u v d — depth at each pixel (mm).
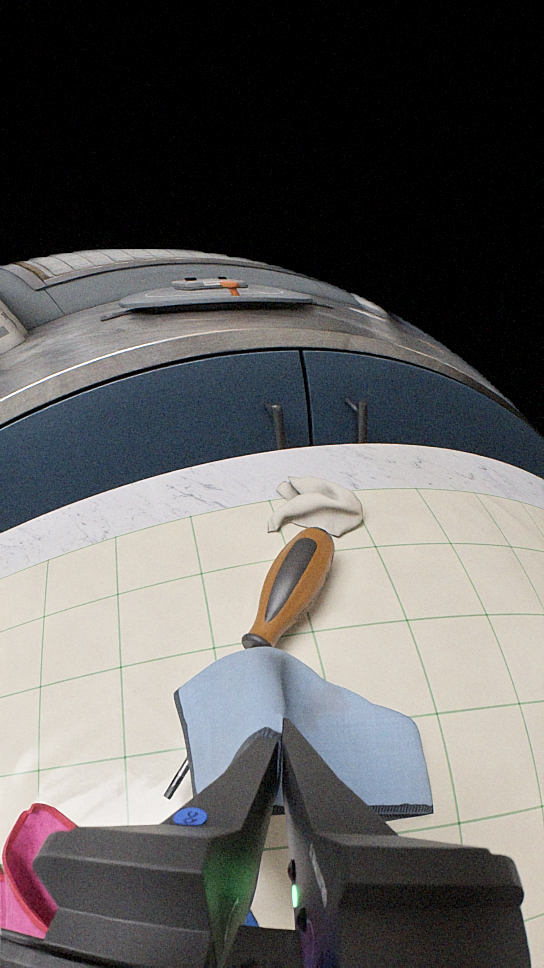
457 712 172
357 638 199
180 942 60
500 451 221
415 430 265
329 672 201
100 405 291
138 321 252
